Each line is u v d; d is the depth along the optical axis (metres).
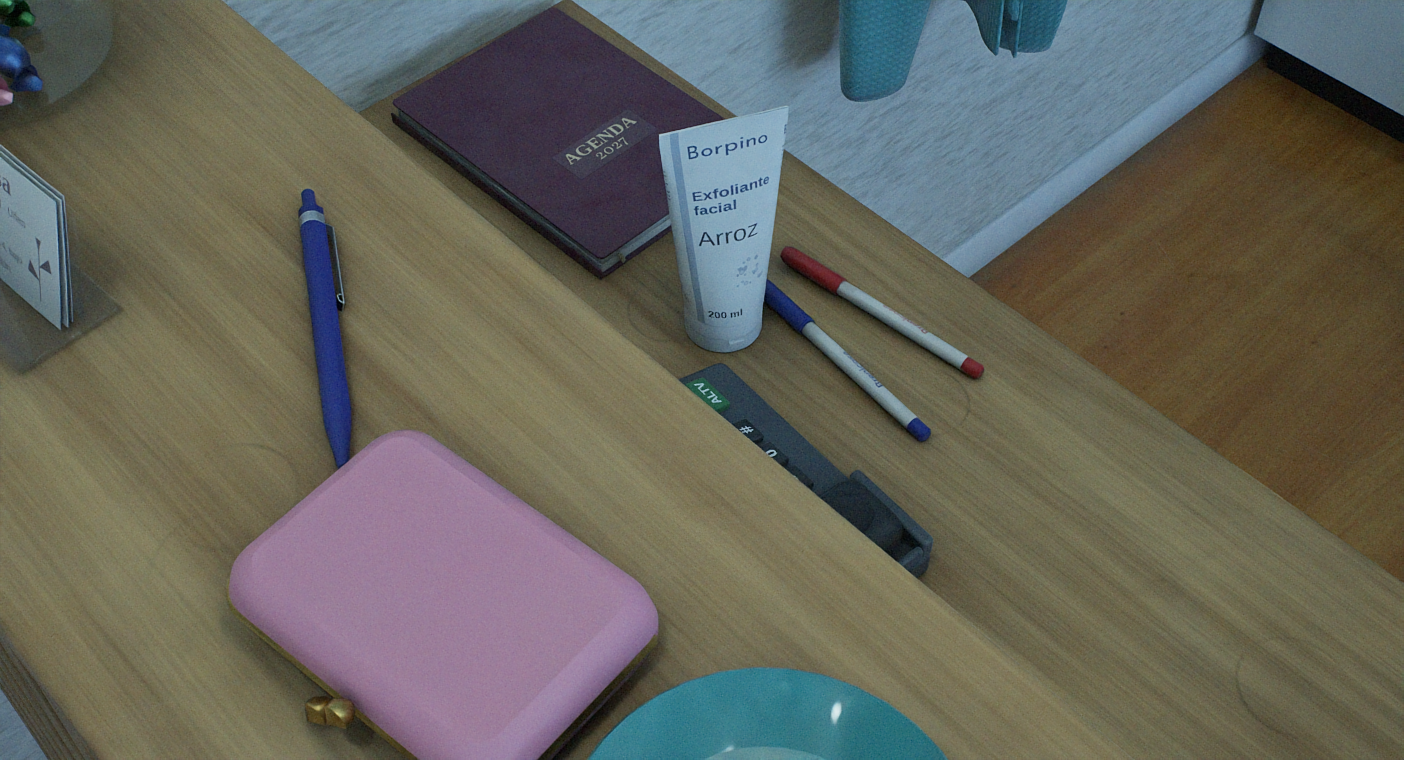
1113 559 0.907
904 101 1.715
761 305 0.993
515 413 0.576
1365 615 0.883
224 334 0.601
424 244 0.630
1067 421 0.970
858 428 0.967
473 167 1.099
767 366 0.998
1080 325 2.014
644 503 0.551
